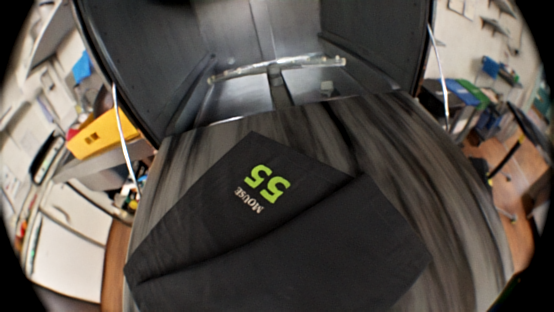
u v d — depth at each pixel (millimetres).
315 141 215
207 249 139
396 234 114
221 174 202
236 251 127
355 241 123
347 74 503
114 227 1083
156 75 287
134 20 193
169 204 184
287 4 519
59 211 494
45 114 458
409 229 113
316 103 272
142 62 239
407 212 127
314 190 167
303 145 214
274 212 158
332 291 98
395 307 71
